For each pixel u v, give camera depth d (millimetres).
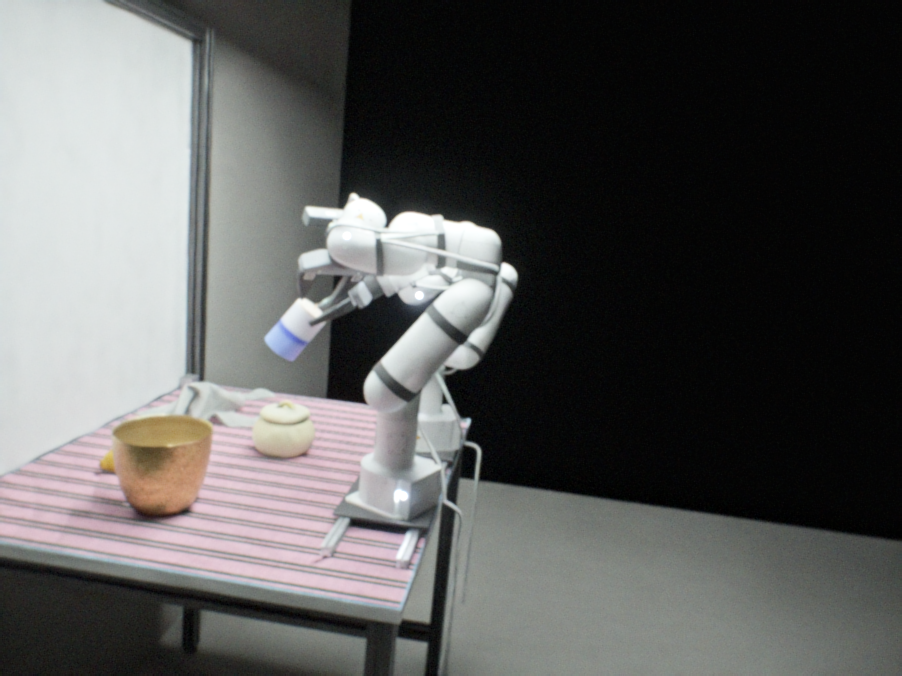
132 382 1732
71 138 1414
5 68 1221
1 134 1230
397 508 1251
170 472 1182
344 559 1149
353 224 1175
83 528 1166
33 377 1388
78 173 1445
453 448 1621
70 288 1468
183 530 1192
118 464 1186
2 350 1294
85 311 1518
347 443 1672
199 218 1902
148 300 1762
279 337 1434
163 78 1715
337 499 1367
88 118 1451
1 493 1259
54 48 1336
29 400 1381
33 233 1341
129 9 1528
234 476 1426
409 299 1455
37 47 1291
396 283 1449
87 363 1545
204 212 1905
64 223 1426
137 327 1724
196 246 1928
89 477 1357
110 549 1111
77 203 1454
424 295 1455
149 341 1791
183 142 1843
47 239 1377
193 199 1895
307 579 1081
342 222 1182
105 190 1543
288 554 1148
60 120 1378
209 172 1905
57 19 1336
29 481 1316
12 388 1328
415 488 1248
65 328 1467
